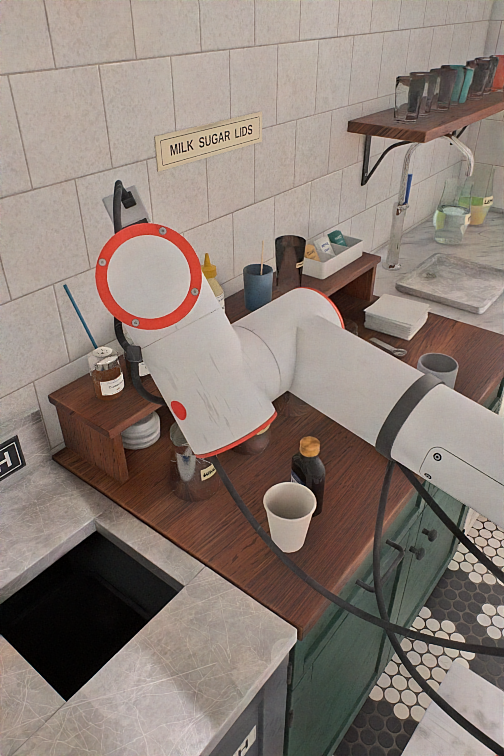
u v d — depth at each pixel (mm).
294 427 1149
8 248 870
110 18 869
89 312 1037
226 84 1107
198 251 1212
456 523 1739
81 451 1065
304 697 983
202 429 459
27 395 994
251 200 1293
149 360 460
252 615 806
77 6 823
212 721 690
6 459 982
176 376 451
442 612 1832
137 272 430
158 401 504
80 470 1048
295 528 851
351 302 1602
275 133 1277
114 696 715
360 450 1092
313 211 1516
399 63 1599
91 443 1022
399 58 1589
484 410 458
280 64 1209
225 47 1072
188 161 1095
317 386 499
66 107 864
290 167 1366
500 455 428
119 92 927
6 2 747
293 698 928
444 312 1552
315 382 499
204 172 1144
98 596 1126
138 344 462
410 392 462
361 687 1441
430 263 1803
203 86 1063
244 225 1305
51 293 959
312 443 896
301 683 935
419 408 457
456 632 1775
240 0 1060
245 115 1175
